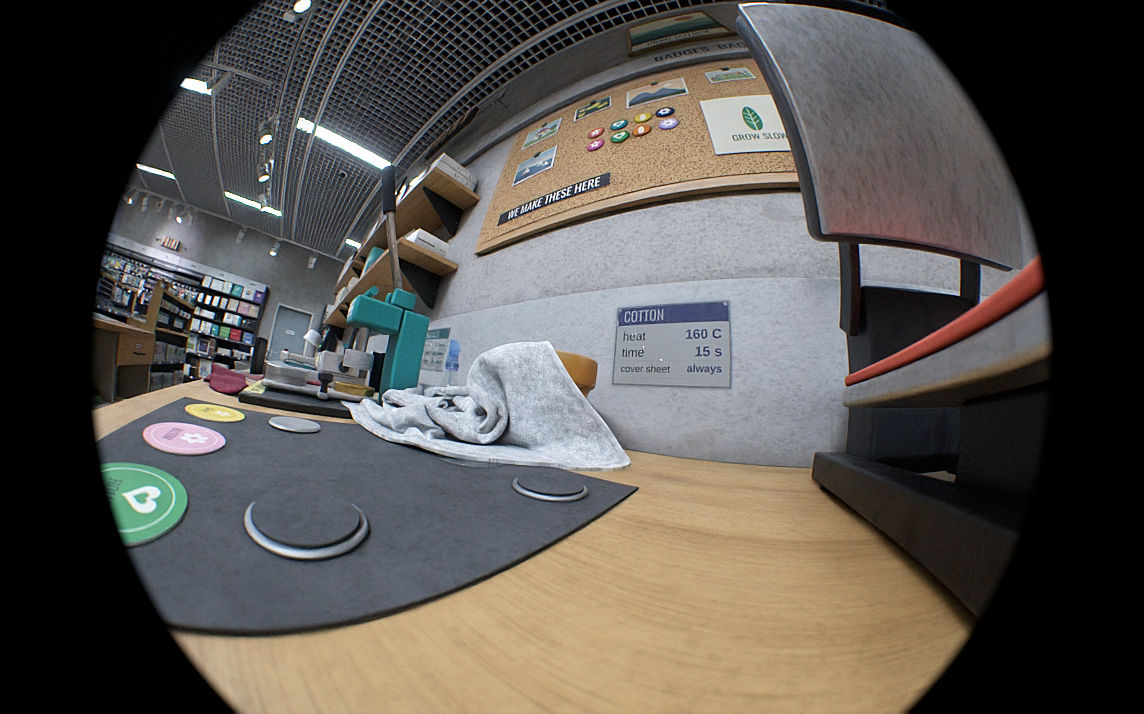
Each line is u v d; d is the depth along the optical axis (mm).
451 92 1475
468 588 66
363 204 2960
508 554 89
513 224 738
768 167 357
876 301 141
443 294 931
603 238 573
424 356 891
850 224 110
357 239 3941
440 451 218
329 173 2104
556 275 628
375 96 1259
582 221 618
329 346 2281
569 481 194
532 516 131
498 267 765
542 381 313
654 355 450
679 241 473
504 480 188
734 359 375
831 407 276
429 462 194
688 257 458
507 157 898
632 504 173
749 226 396
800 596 51
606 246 565
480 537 98
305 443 138
